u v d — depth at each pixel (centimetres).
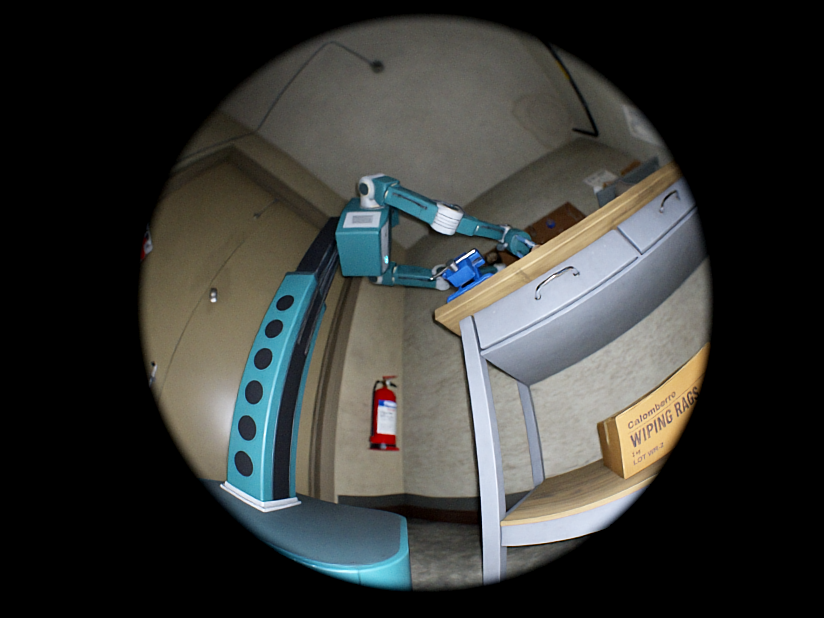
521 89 111.0
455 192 212.3
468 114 143.7
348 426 99.2
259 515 11.3
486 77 106.7
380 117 144.1
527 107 127.3
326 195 183.7
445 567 21.4
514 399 90.8
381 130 155.4
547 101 114.8
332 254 72.3
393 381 145.0
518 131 152.2
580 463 49.4
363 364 132.2
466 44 74.9
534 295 51.3
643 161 68.0
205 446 34.2
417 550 34.1
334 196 194.4
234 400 62.7
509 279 54.1
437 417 114.9
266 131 122.1
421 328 168.1
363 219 73.1
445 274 69.9
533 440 65.5
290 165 153.3
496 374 105.5
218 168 84.3
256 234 113.5
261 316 98.8
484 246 165.5
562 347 57.5
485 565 15.3
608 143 100.2
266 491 18.2
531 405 75.5
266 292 107.8
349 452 89.3
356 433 100.2
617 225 38.6
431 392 128.5
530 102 121.5
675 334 39.1
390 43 73.7
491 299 59.6
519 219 151.7
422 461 102.2
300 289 53.1
